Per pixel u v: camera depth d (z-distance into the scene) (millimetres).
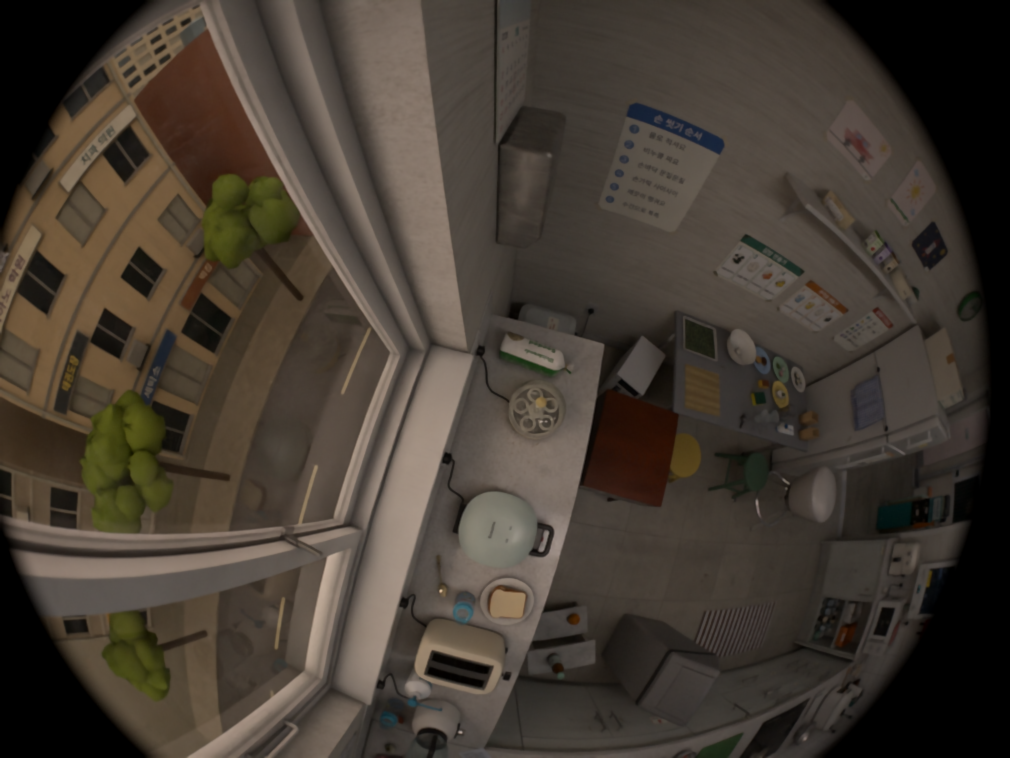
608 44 487
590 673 1340
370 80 230
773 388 1321
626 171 905
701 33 320
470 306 785
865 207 397
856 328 859
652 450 1241
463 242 558
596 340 2091
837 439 1092
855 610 703
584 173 983
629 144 797
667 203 957
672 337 1607
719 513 1673
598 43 494
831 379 1239
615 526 1697
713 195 825
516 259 1589
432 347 934
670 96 569
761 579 1442
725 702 737
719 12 222
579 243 1343
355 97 253
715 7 214
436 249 521
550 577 876
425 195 404
